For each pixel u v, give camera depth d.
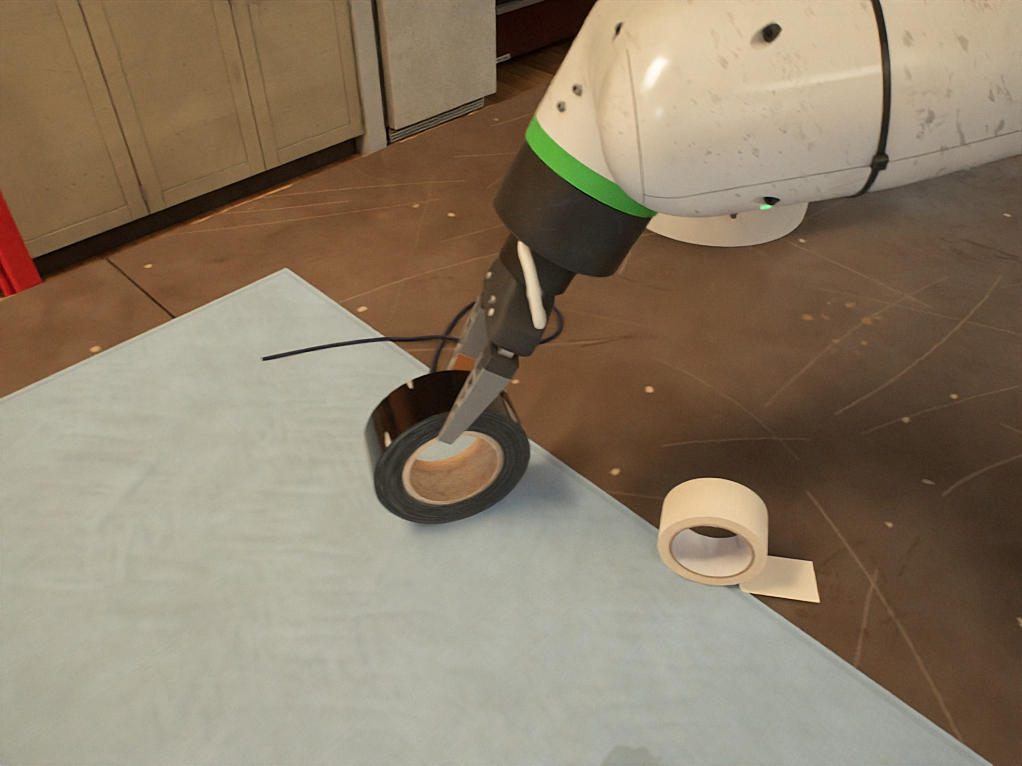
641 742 0.566
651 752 0.561
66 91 2.256
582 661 0.612
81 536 0.695
